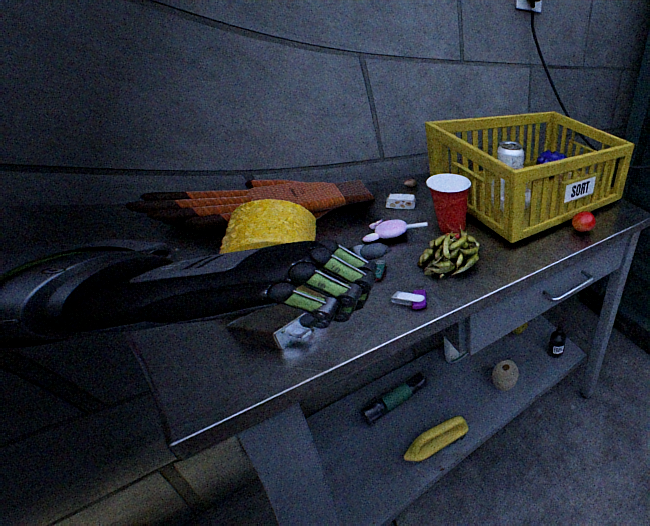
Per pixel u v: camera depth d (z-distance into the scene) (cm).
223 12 64.9
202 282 30.6
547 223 78.9
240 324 46.5
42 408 79.5
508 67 100.8
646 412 142.5
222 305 29.7
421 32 81.4
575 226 81.0
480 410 112.9
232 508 107.8
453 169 78.4
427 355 126.1
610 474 121.6
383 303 55.8
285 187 70.2
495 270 66.6
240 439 45.6
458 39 87.7
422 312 55.5
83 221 63.1
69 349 76.1
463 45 89.1
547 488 115.3
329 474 95.4
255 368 45.3
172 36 63.8
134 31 62.7
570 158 74.9
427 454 97.4
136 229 62.7
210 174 71.0
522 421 131.4
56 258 30.6
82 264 30.5
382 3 74.9
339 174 83.1
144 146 66.7
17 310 29.4
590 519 110.7
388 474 96.0
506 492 112.7
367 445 100.8
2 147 63.5
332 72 74.1
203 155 69.6
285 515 56.7
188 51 64.7
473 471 115.9
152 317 29.8
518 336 139.1
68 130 64.1
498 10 91.4
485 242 73.6
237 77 67.6
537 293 77.7
